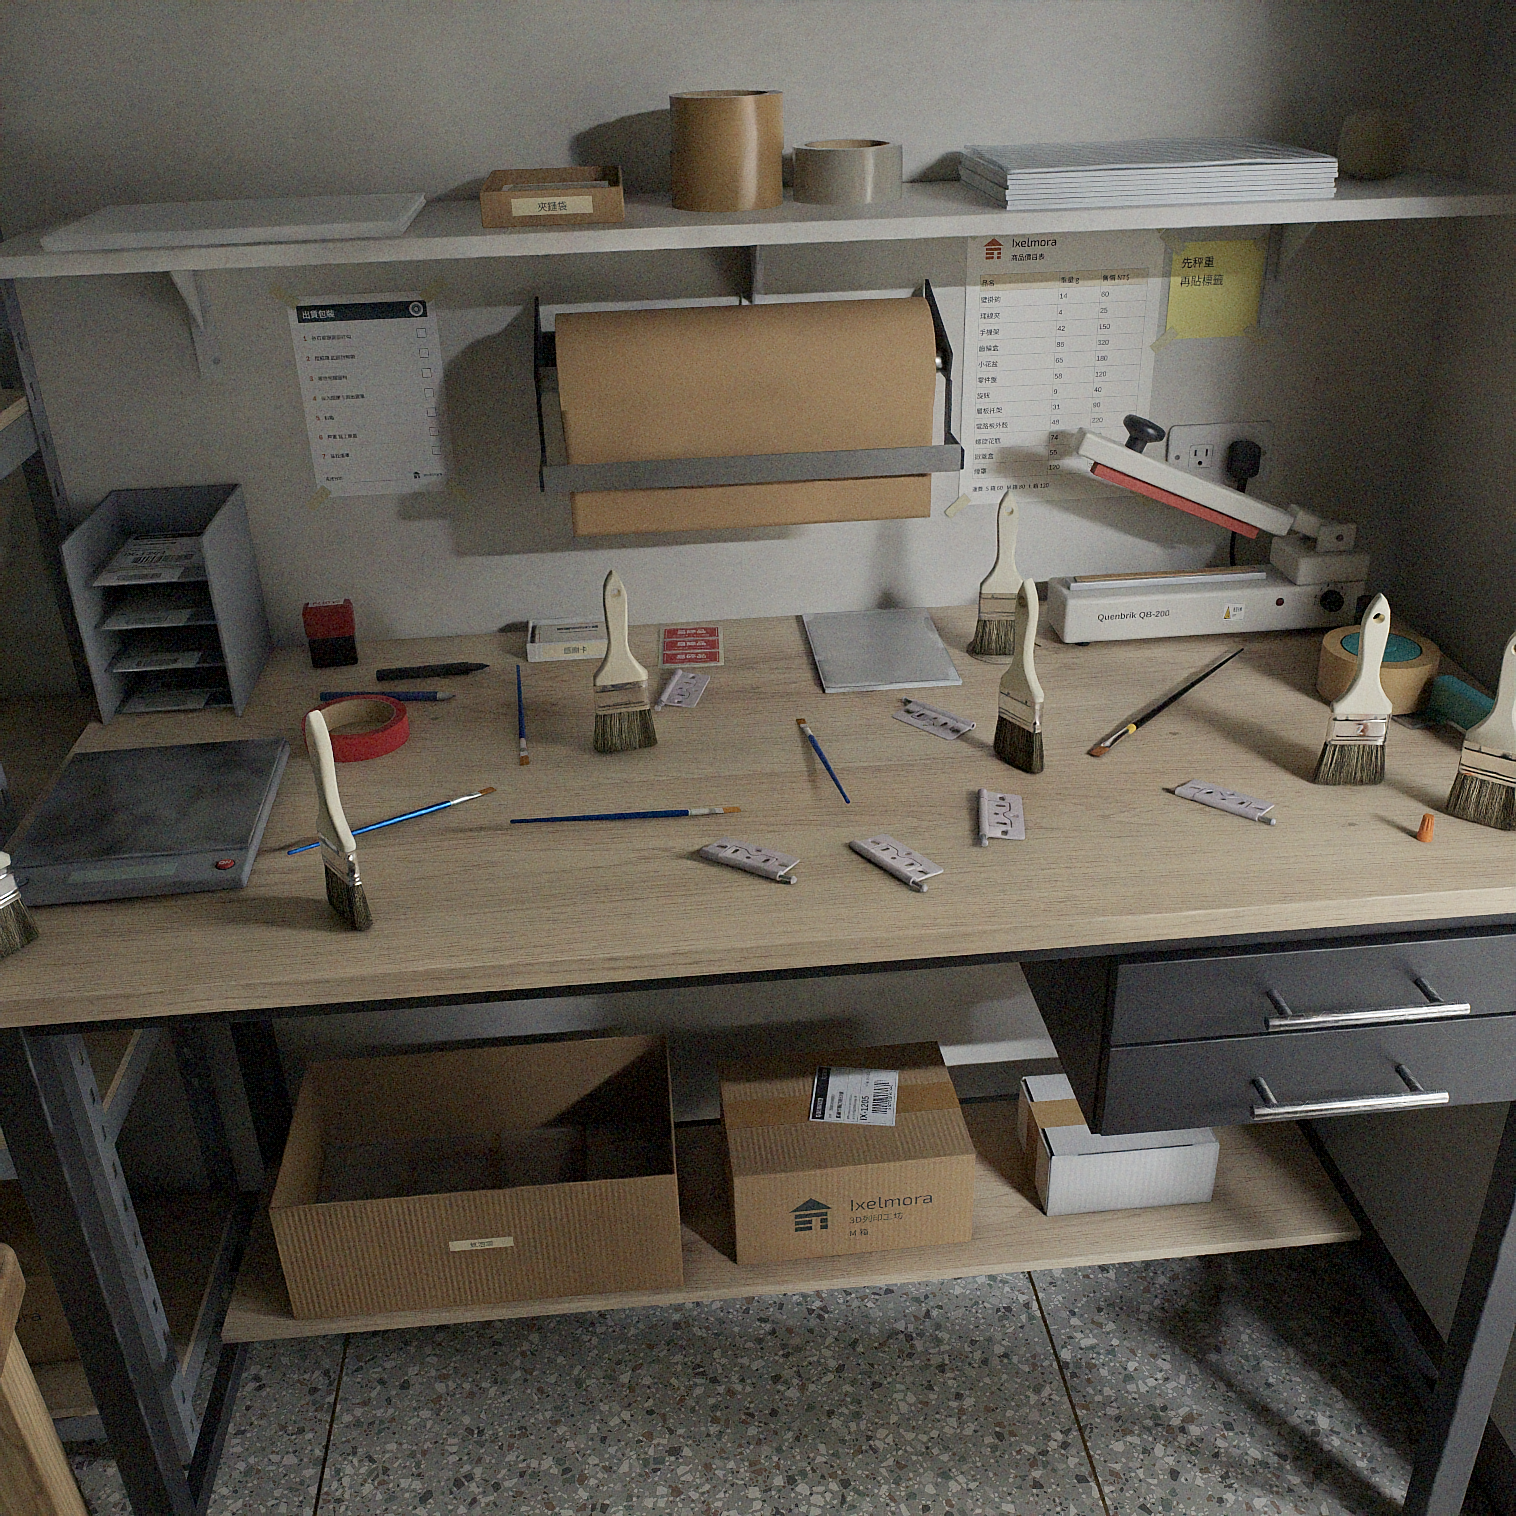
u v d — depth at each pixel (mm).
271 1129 1903
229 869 1228
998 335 1602
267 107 1438
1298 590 1606
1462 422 1603
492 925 1172
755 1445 1788
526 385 1582
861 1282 1732
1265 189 1344
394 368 1561
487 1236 1661
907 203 1386
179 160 1452
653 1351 1914
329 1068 1839
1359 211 1341
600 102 1463
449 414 1589
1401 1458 1747
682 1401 1846
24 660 1671
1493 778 1244
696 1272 1742
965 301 1584
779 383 1429
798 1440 1792
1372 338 1643
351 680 1591
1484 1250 1441
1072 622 1599
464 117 1458
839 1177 1702
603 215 1323
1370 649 1269
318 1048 1949
